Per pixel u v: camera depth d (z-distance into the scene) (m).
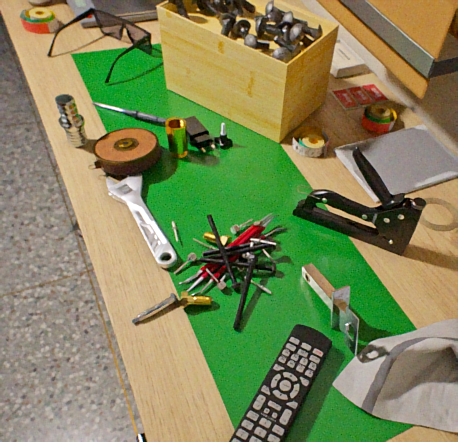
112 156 0.745
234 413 0.543
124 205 0.727
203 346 0.591
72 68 0.933
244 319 0.621
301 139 0.860
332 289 0.623
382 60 0.742
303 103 0.867
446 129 0.910
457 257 0.726
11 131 2.130
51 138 0.804
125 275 0.647
